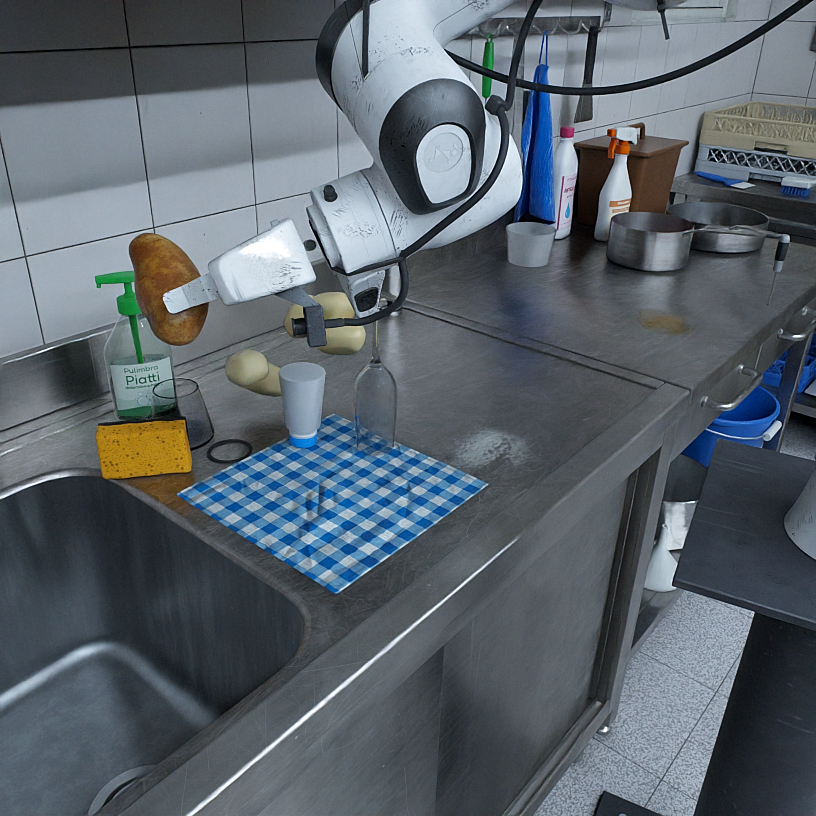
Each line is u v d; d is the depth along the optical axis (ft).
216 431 3.663
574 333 4.763
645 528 4.426
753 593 2.686
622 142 6.209
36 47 3.263
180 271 2.184
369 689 2.457
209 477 3.316
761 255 6.268
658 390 4.104
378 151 1.975
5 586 3.329
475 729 3.649
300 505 3.151
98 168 3.638
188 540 3.053
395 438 3.639
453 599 2.715
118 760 3.231
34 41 3.250
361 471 3.381
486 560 2.856
